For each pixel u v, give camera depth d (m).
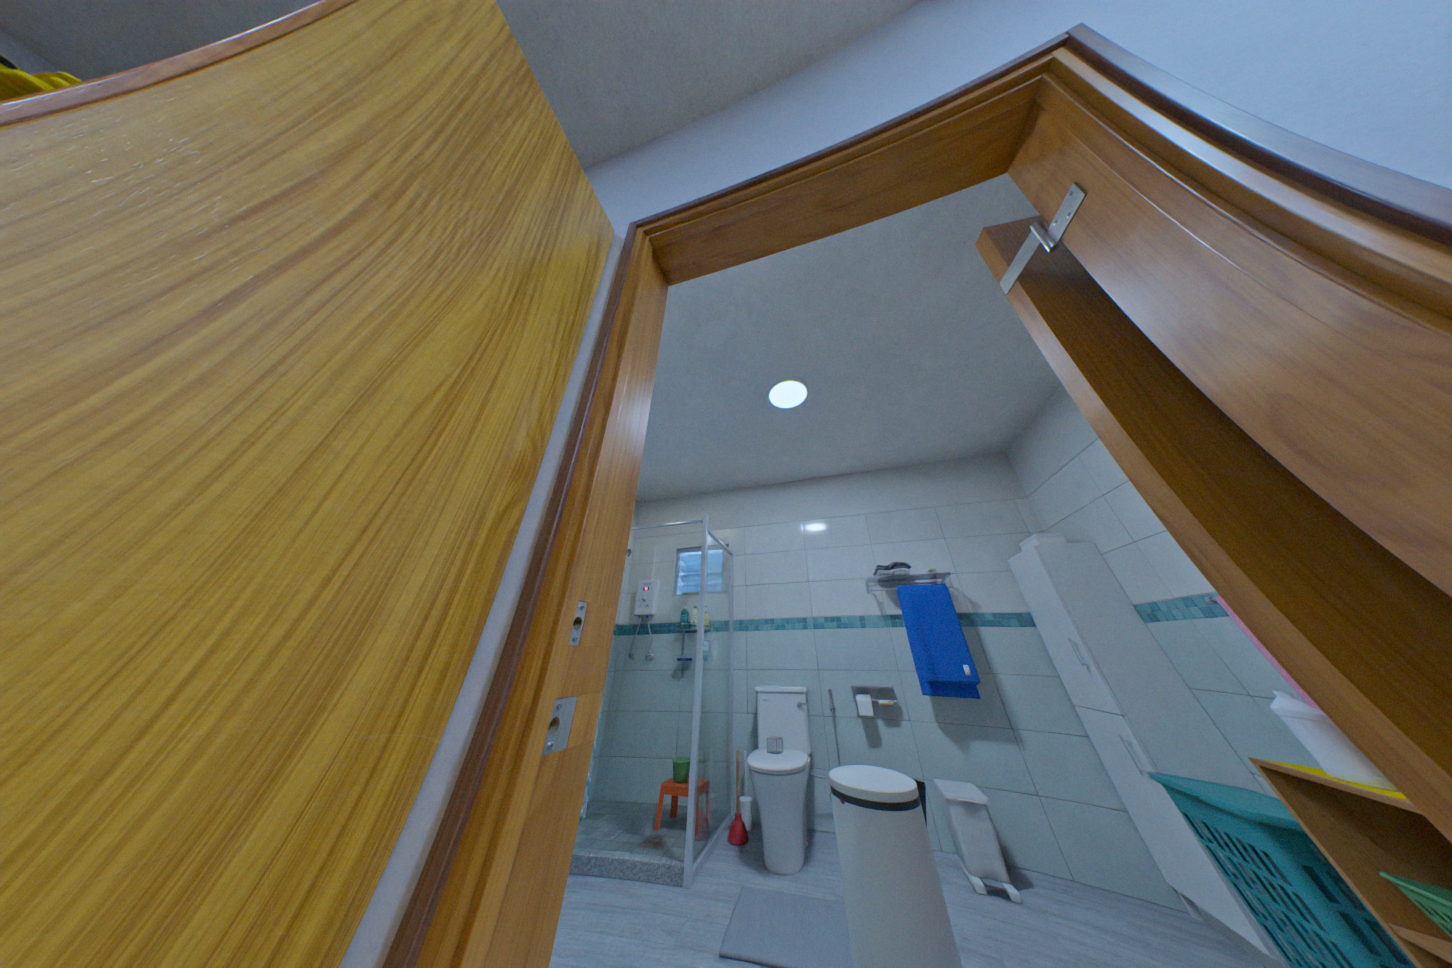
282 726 0.316
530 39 1.103
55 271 0.271
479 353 0.518
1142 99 0.595
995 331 1.976
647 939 1.479
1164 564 1.871
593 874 1.880
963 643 2.347
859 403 2.493
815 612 2.879
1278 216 0.445
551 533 0.508
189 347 0.301
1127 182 0.578
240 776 0.300
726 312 1.839
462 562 0.454
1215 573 0.521
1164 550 1.858
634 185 1.116
